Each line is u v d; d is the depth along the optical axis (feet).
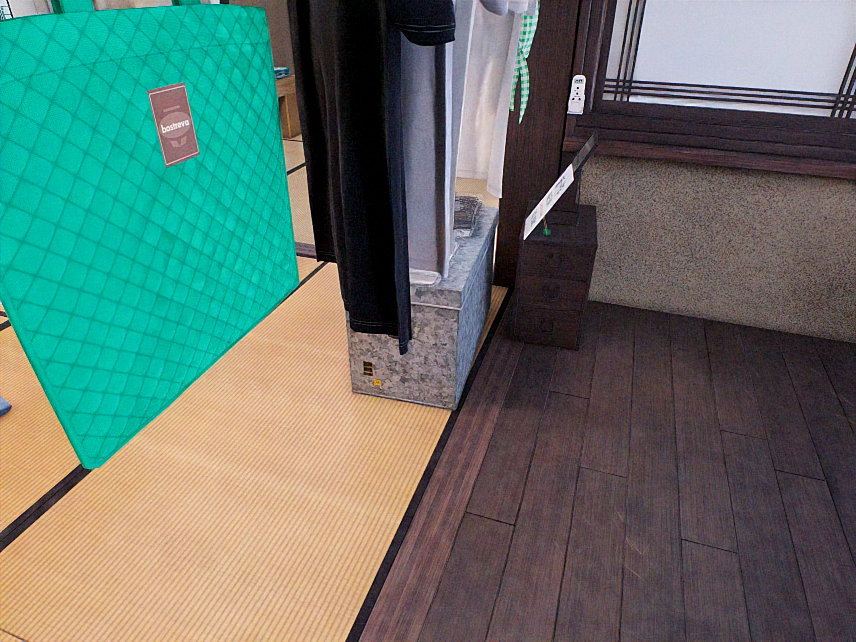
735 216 6.746
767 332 7.230
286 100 15.418
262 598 4.070
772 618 3.942
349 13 2.119
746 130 6.236
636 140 6.648
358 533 4.566
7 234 1.243
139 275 1.606
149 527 4.592
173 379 1.846
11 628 3.840
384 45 1.997
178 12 1.593
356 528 4.608
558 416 5.813
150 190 1.601
